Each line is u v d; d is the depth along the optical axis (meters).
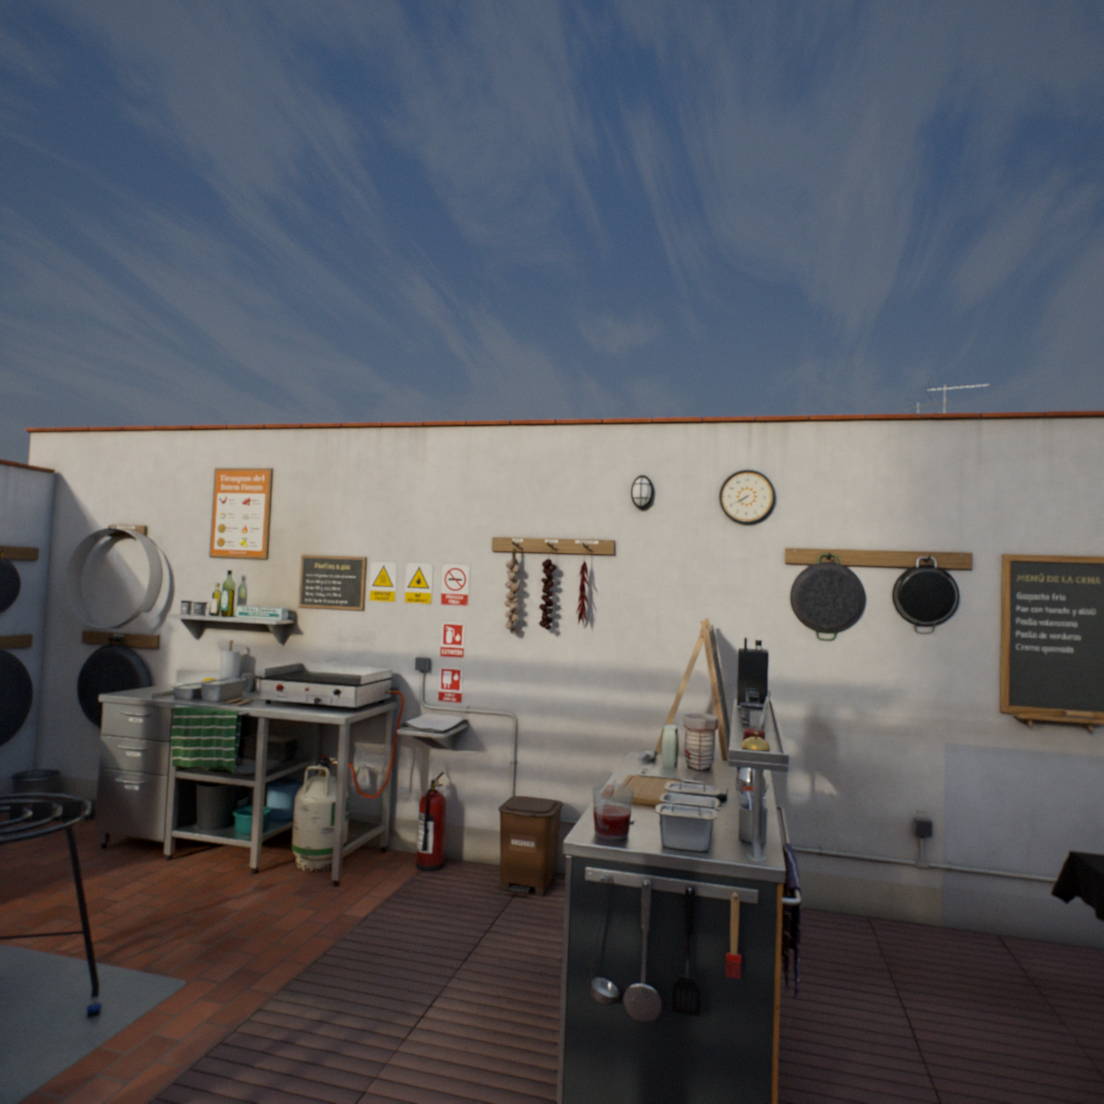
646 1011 2.117
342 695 4.195
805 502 4.113
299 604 4.832
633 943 2.136
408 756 4.607
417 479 4.692
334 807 4.228
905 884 3.888
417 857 4.327
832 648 4.039
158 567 5.044
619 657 4.320
